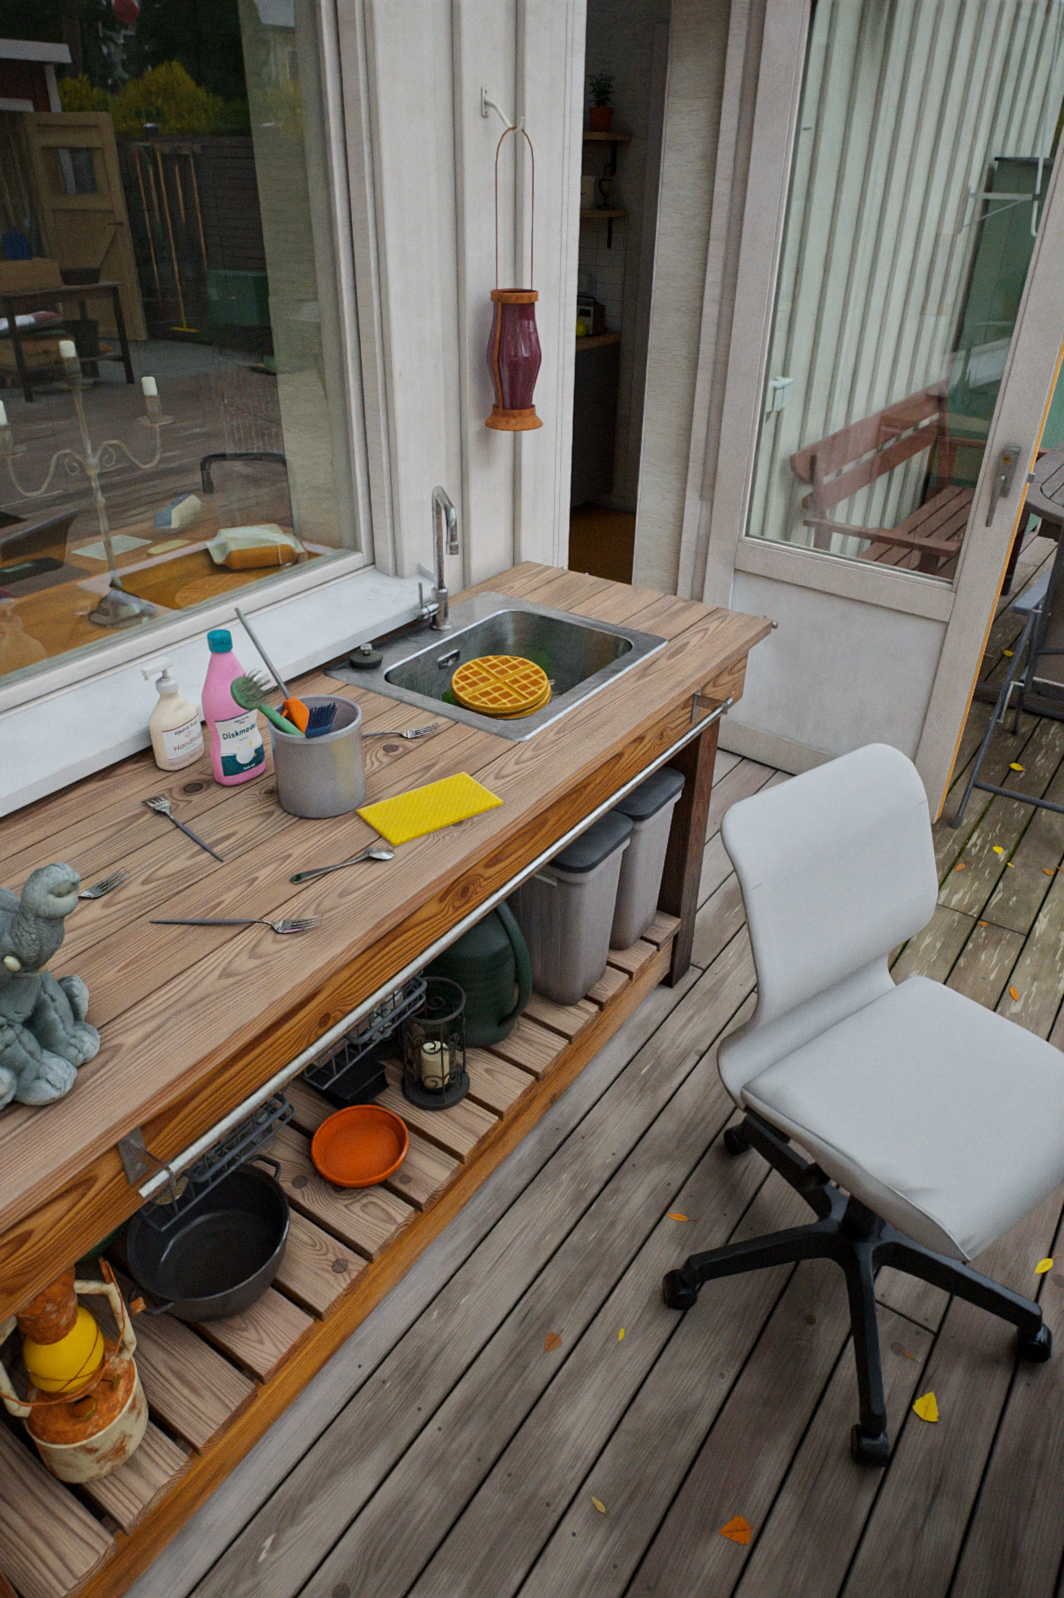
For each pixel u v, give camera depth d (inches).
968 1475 61.41
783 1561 57.57
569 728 65.45
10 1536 50.60
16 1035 38.37
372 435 74.75
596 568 194.25
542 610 81.95
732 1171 79.56
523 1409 64.35
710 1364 66.88
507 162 76.04
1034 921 114.86
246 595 71.43
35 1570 49.41
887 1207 54.50
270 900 50.18
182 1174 48.43
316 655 70.40
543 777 60.30
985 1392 65.54
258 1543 58.03
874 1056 62.31
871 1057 62.25
